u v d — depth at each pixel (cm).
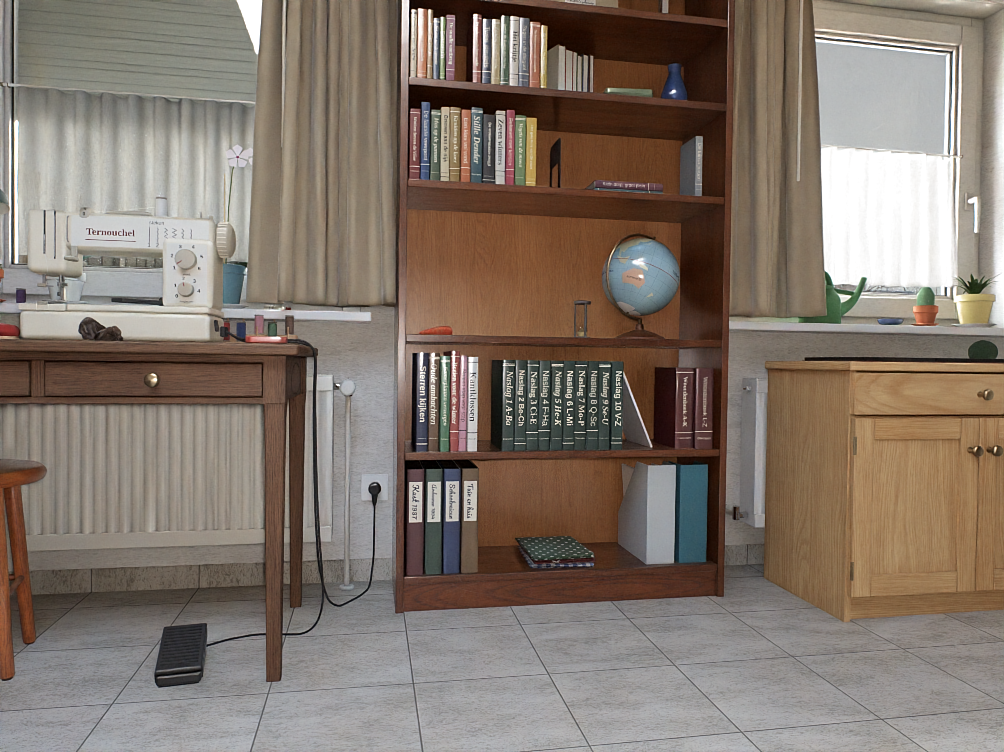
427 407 201.0
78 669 159.8
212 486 205.8
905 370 195.4
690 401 215.9
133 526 202.2
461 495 204.3
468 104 210.4
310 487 211.4
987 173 277.3
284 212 202.5
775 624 193.3
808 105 239.8
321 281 208.1
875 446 194.3
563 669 163.4
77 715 139.3
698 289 229.7
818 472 207.1
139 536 202.4
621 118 220.7
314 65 207.5
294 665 163.6
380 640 178.9
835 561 199.1
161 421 202.9
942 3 267.1
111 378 147.1
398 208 201.1
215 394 150.9
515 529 234.9
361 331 225.7
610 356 239.5
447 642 178.2
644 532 215.8
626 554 225.2
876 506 194.8
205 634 163.3
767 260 229.8
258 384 152.4
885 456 194.9
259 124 206.5
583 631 186.6
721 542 215.2
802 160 238.0
